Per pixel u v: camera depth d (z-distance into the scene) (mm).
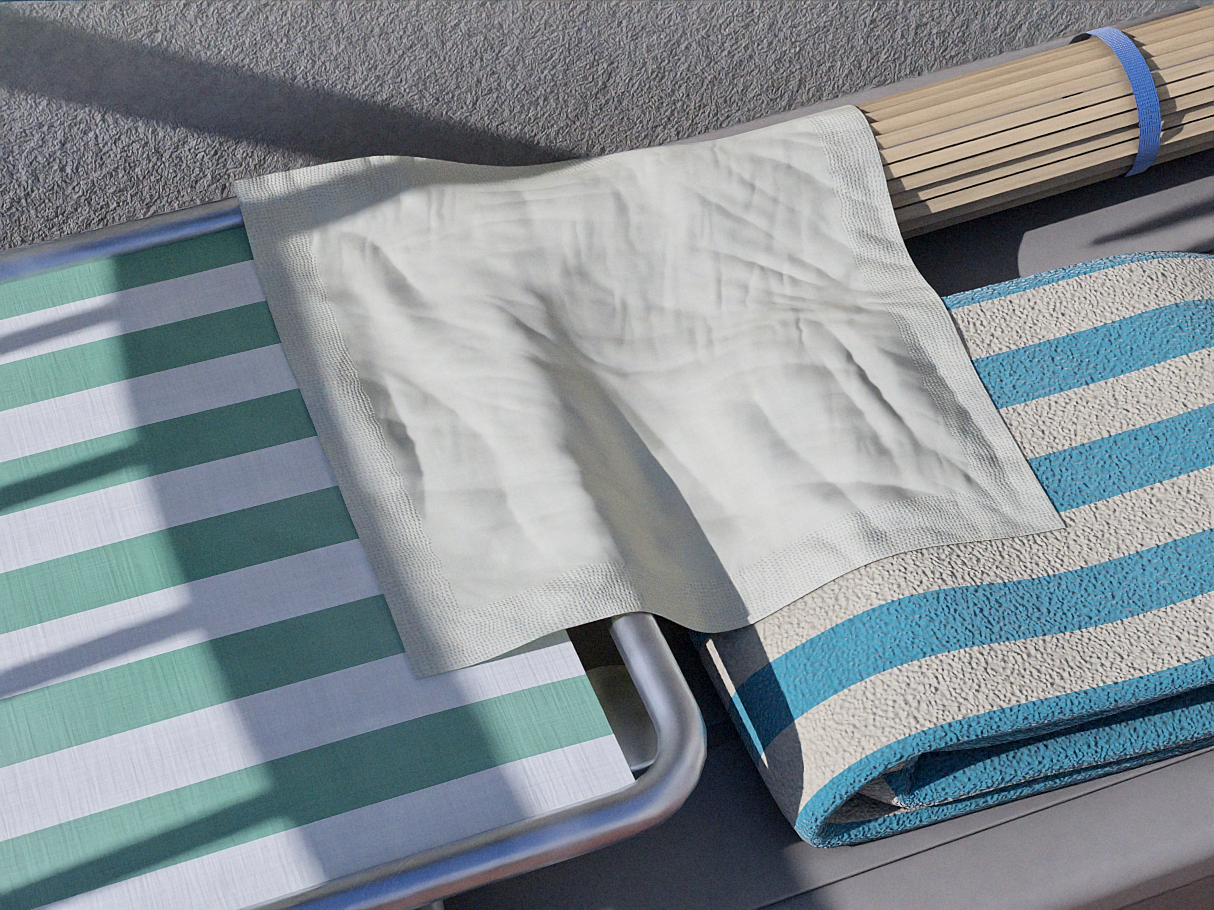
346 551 1052
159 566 1043
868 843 1040
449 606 1035
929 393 1147
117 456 1089
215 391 1121
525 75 1399
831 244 1224
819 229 1225
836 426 1120
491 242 1191
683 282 1204
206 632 1018
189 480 1079
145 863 945
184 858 947
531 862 949
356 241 1203
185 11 1275
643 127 1466
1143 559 1082
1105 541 1090
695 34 1426
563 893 1026
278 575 1041
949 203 1261
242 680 1003
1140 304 1192
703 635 1085
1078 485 1114
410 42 1348
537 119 1428
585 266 1196
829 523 1083
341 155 1391
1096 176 1302
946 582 1057
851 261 1221
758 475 1113
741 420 1133
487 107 1406
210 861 947
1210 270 1224
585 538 1055
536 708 1002
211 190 1374
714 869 1033
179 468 1084
